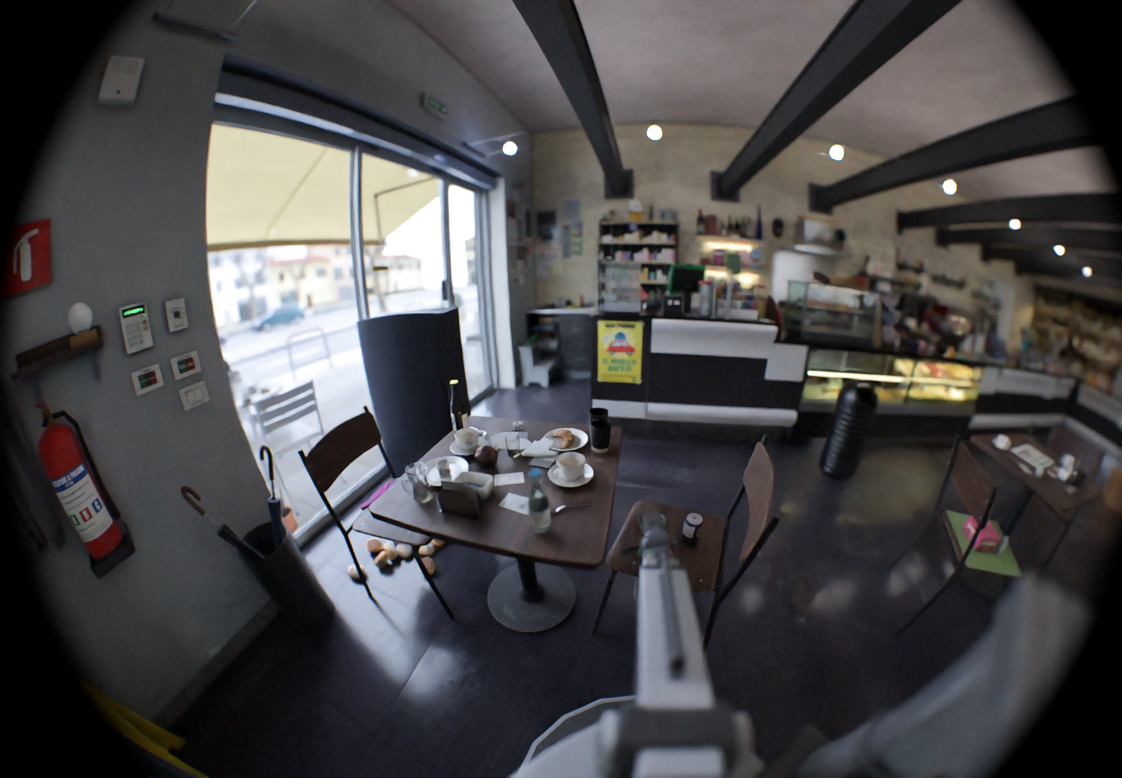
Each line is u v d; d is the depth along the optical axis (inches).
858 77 28.16
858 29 19.46
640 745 7.93
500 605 46.85
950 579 21.40
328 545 55.31
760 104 95.71
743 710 26.17
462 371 83.94
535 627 43.03
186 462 25.16
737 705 27.16
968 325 104.72
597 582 52.86
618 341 95.59
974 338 101.31
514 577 52.94
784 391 87.81
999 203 43.08
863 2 14.93
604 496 34.62
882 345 78.89
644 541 27.86
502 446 45.16
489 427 51.45
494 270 138.58
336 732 20.22
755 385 89.67
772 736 21.08
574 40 36.26
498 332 147.60
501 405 135.21
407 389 66.68
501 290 140.83
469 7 50.10
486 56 75.28
